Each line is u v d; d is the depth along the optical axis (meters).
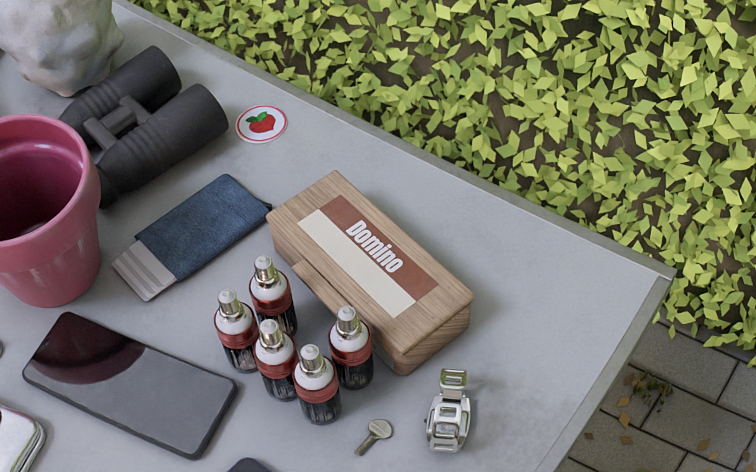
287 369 0.591
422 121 1.540
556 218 0.733
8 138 0.722
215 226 0.749
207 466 0.584
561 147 1.337
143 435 0.597
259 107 0.872
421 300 0.632
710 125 1.108
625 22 1.117
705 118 1.006
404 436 0.593
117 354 0.655
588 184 1.229
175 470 0.582
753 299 1.174
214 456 0.591
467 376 0.577
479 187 0.770
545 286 0.682
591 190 1.283
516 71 1.198
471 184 0.774
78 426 0.614
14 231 0.748
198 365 0.655
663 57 1.000
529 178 1.431
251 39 1.653
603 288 0.672
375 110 1.616
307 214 0.706
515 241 0.721
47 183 0.744
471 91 1.292
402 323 0.618
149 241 0.741
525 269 0.698
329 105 0.867
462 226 0.739
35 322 0.693
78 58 0.857
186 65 0.931
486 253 0.715
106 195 0.764
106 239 0.760
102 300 0.709
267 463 0.584
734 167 1.023
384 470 0.572
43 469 0.582
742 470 1.093
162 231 0.748
